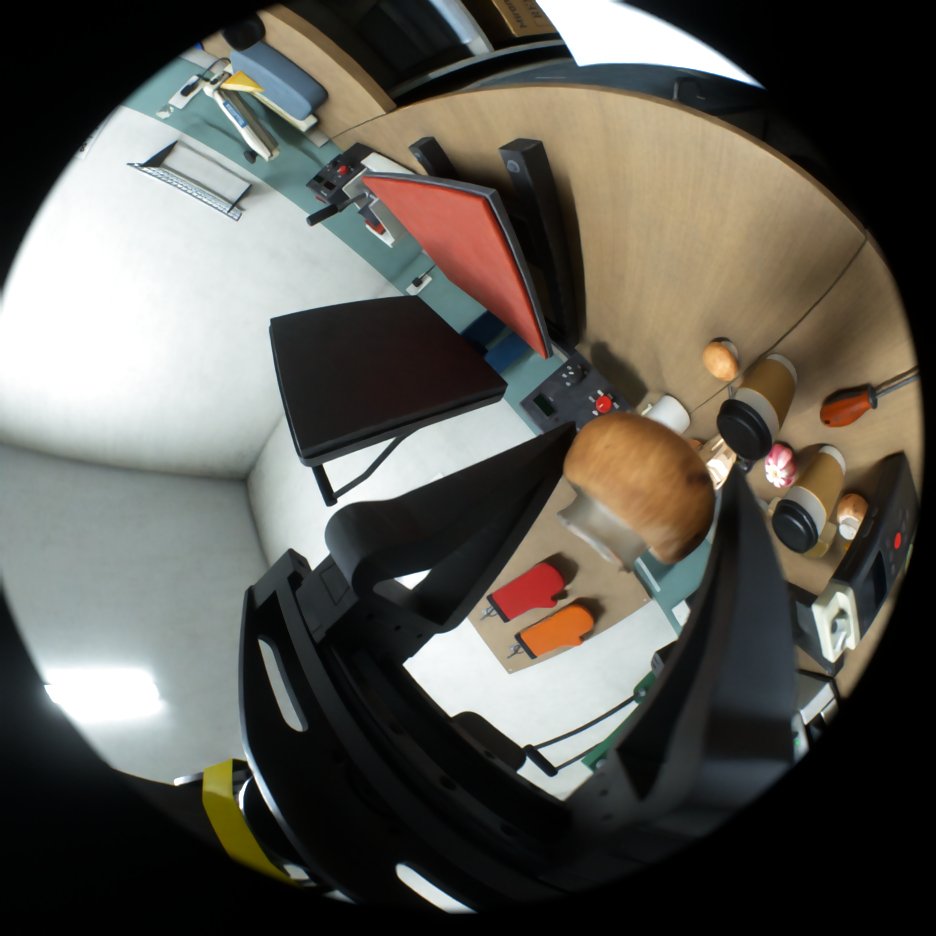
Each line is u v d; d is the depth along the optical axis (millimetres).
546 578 615
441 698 717
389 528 56
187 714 312
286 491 1259
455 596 75
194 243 462
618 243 234
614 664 511
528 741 536
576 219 258
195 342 739
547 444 72
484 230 231
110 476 640
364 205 537
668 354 319
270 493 1345
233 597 977
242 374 1019
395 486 933
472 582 74
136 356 548
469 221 235
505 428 787
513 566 697
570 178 193
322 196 456
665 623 476
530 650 588
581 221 254
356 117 271
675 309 235
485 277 383
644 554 554
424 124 232
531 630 602
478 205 188
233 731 415
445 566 83
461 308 923
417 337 523
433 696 732
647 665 461
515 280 294
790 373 101
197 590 823
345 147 468
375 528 55
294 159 451
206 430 1073
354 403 385
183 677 442
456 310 931
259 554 1305
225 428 1158
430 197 239
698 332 222
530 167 191
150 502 837
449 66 163
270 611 61
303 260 809
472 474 70
